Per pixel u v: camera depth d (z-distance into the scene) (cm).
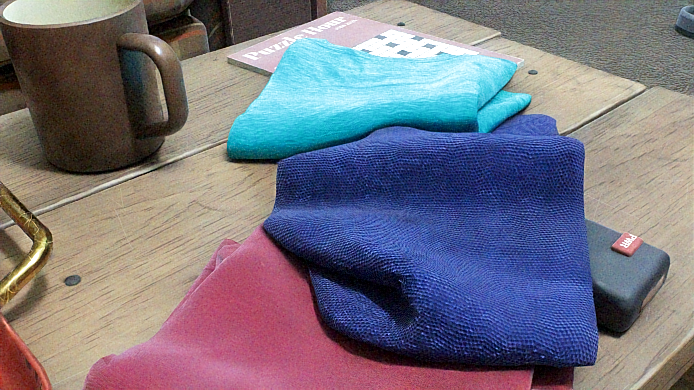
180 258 34.7
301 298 30.1
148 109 41.8
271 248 32.0
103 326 30.8
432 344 25.5
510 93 48.5
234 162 42.6
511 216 32.1
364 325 27.5
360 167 34.2
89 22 36.6
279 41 58.3
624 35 166.1
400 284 27.2
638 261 30.3
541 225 31.3
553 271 28.8
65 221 37.7
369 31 59.8
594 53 157.2
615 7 183.3
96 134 40.0
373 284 29.8
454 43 57.0
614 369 28.0
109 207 38.7
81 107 38.9
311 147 41.1
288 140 41.2
